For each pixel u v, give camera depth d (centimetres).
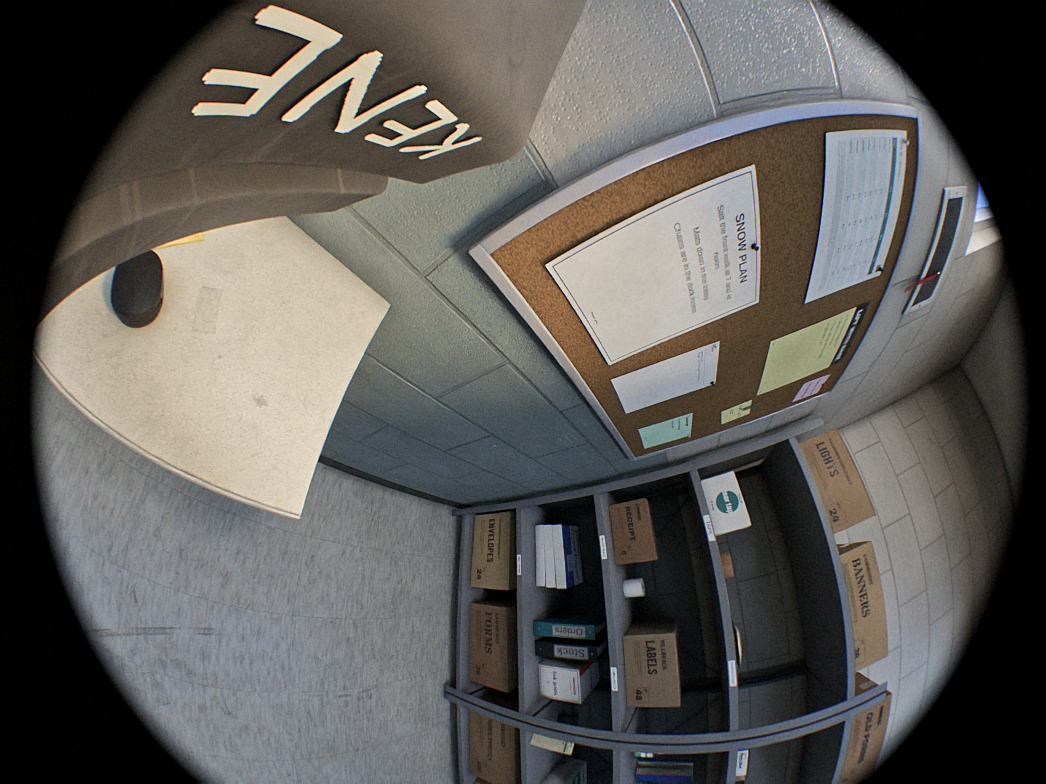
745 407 56.5
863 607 29.9
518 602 93.4
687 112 13.8
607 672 91.1
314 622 58.9
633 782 38.3
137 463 25.6
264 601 48.3
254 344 15.9
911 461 47.6
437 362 43.5
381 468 89.4
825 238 19.4
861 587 33.7
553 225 24.3
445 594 112.9
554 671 78.8
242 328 15.0
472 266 29.3
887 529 47.3
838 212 15.8
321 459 82.9
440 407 55.3
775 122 10.9
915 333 27.6
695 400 53.4
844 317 29.5
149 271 5.8
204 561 36.9
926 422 44.7
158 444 7.5
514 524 126.6
